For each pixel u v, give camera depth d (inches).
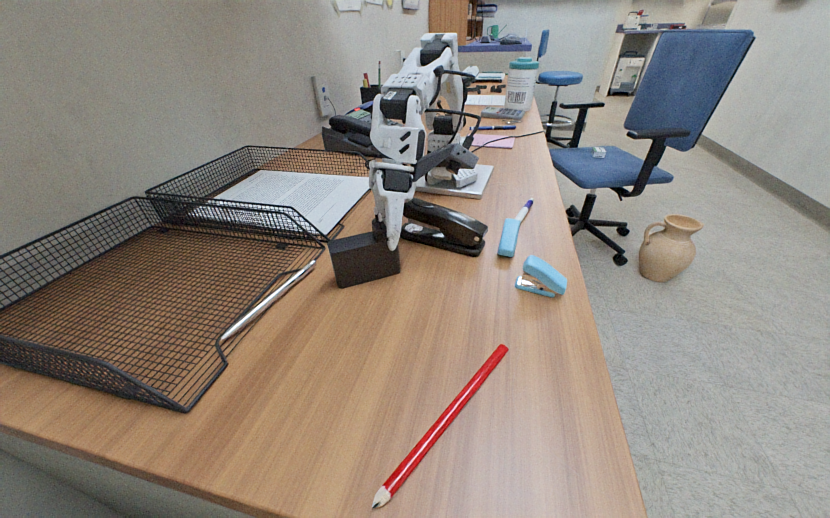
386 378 11.63
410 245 18.71
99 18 17.41
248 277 16.33
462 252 17.70
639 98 60.99
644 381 42.75
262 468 9.32
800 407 39.45
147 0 19.56
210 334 13.26
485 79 75.96
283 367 12.11
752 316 51.68
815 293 55.67
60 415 10.76
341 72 43.30
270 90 30.69
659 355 46.02
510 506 8.46
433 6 81.68
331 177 26.63
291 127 34.44
